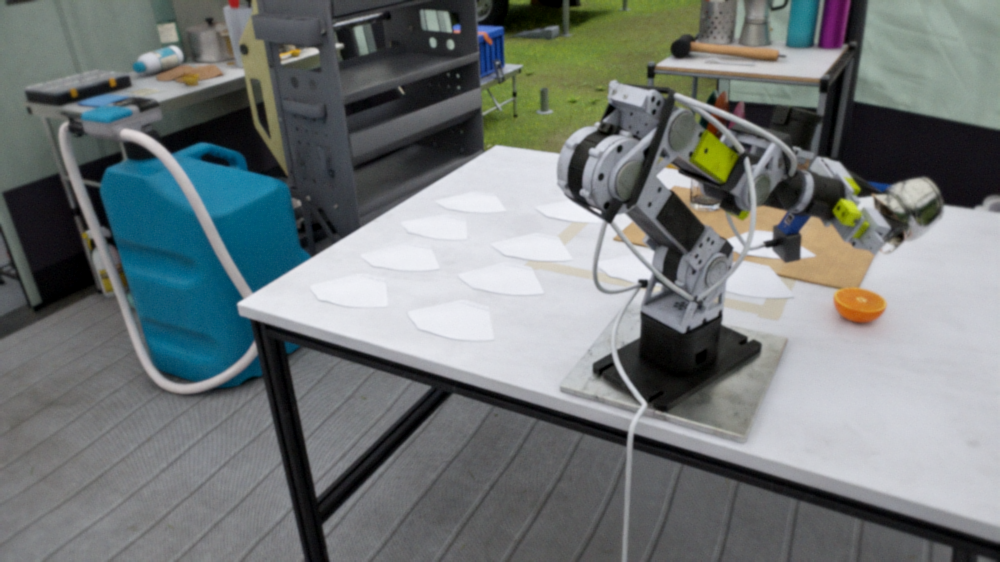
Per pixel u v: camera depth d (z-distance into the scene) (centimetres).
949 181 278.9
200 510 185.5
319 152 241.4
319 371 235.2
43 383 236.4
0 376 241.0
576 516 178.3
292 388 138.6
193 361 227.4
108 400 227.1
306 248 283.7
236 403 222.8
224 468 198.5
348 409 217.8
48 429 216.2
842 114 245.2
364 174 281.8
